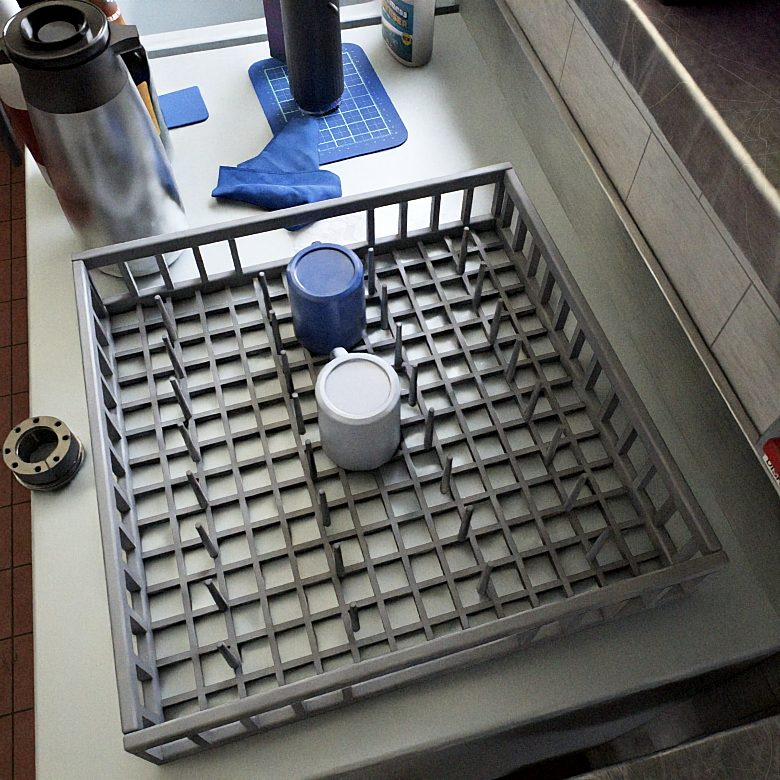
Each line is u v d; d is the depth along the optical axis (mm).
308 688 576
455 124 1063
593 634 696
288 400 813
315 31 954
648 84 241
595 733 1033
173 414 816
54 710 660
